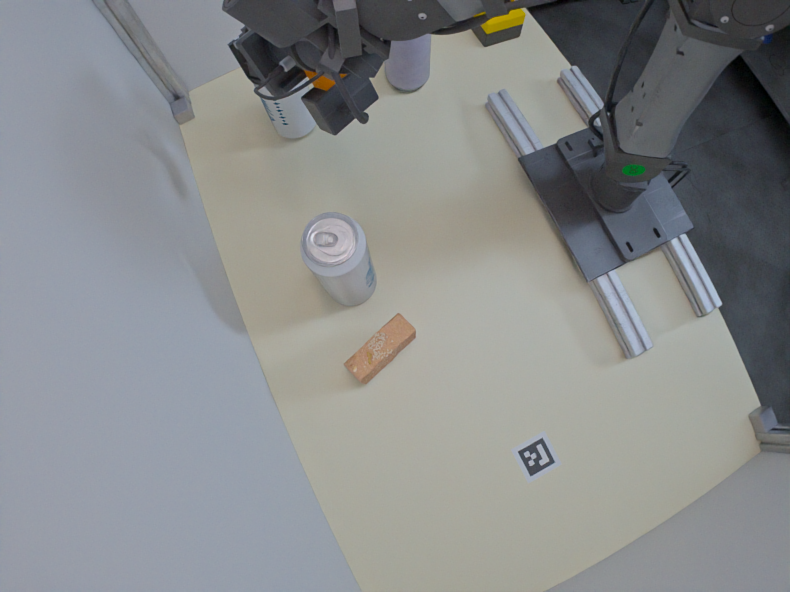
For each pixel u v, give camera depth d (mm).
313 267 459
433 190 640
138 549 200
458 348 594
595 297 604
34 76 265
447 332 598
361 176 647
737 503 465
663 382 577
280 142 662
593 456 560
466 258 618
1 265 184
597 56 1696
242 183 649
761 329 1447
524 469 559
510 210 632
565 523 543
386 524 549
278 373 591
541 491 553
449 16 317
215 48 634
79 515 171
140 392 278
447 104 670
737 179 1573
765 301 1469
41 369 190
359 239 459
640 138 420
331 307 608
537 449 564
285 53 399
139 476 234
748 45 267
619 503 546
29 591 127
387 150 655
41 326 202
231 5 307
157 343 334
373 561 539
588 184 588
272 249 627
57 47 314
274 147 661
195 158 661
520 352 591
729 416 563
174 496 260
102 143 359
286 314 608
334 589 445
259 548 336
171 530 237
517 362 588
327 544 504
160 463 263
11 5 261
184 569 228
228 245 630
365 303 608
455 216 631
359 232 463
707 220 1538
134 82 510
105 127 377
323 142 660
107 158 361
